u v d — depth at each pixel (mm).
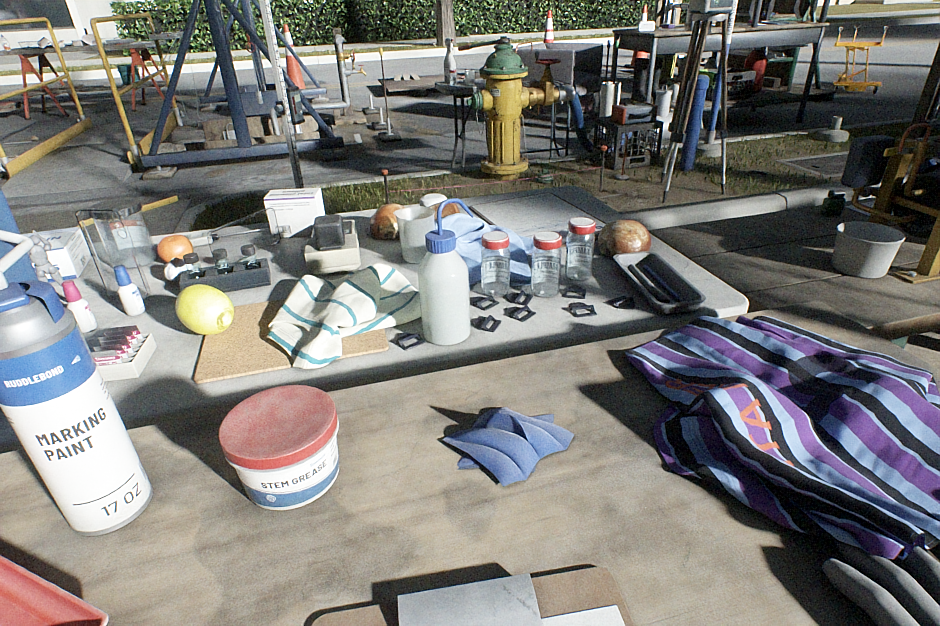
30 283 412
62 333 411
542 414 597
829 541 450
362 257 1122
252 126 6263
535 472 525
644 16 9099
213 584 437
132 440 585
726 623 395
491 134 3515
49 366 406
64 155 5080
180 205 3391
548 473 524
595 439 561
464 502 498
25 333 393
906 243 1418
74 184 4383
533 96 3458
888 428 523
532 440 544
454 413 603
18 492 528
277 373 784
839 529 428
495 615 398
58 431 426
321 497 509
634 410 597
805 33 4973
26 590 417
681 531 463
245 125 4534
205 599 426
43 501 517
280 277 1055
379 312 891
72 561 460
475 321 880
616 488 505
